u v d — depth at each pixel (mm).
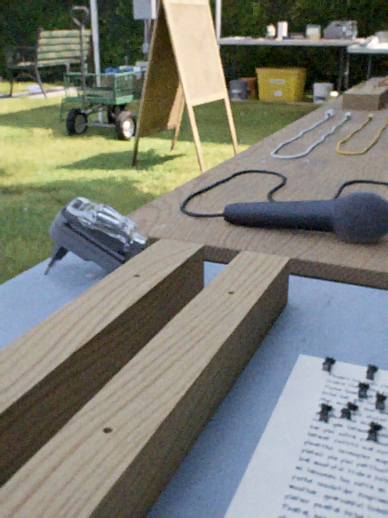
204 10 3963
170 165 4003
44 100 7274
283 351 386
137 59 9023
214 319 347
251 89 7834
